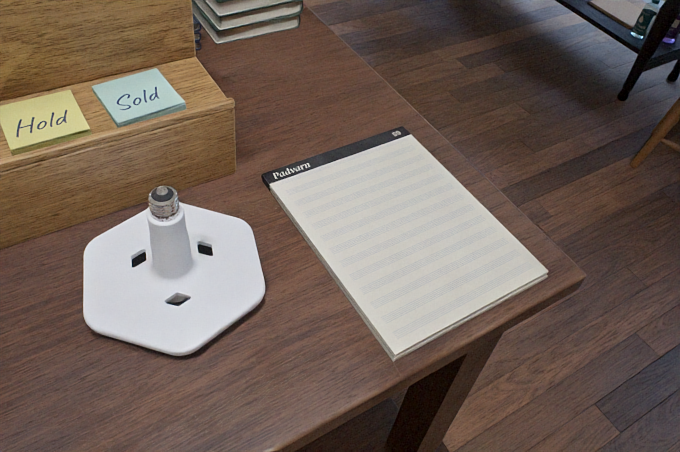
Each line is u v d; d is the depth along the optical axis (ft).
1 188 1.888
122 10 2.089
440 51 8.186
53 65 2.088
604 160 6.935
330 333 1.961
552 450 4.499
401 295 2.048
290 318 1.984
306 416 1.761
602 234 6.109
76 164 1.980
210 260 2.018
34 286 1.966
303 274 2.112
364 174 2.441
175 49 2.306
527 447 4.493
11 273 1.991
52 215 2.067
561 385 4.880
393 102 2.861
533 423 4.629
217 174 2.370
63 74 2.130
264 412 1.756
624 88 7.699
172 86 2.234
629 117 7.580
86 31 2.070
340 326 1.983
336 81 2.930
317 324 1.979
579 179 6.659
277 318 1.978
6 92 2.062
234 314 1.885
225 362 1.852
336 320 1.997
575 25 9.095
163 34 2.236
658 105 7.835
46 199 2.009
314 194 2.334
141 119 2.061
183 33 2.278
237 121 2.645
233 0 2.916
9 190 1.909
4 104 2.068
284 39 3.139
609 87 8.010
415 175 2.469
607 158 6.966
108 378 1.777
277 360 1.875
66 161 1.951
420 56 8.050
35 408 1.695
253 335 1.926
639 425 4.711
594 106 7.667
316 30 3.233
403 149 2.574
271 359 1.875
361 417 3.747
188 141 2.174
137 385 1.772
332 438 3.638
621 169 6.856
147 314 1.852
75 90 2.159
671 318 5.465
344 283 2.057
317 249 2.150
